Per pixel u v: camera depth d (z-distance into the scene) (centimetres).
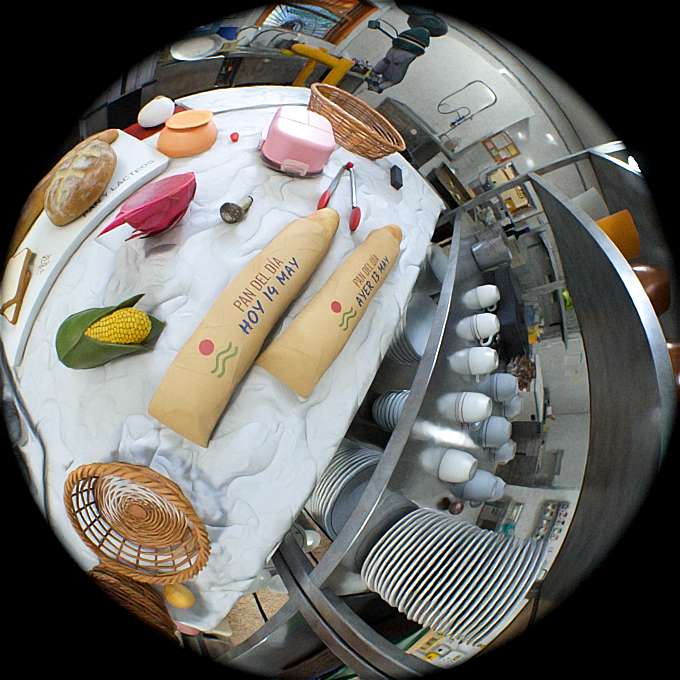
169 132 13.2
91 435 9.7
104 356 11.0
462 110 123.0
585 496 12.6
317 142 24.2
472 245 51.6
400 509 22.1
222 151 22.9
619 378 10.5
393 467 22.6
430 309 65.1
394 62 11.8
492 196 49.6
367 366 31.6
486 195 50.8
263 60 41.8
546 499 90.3
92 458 8.8
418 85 114.9
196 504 15.3
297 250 23.0
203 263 21.3
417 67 84.8
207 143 19.7
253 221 25.4
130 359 15.2
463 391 33.9
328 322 23.5
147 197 12.1
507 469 159.8
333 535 27.7
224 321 17.8
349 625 6.8
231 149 23.9
